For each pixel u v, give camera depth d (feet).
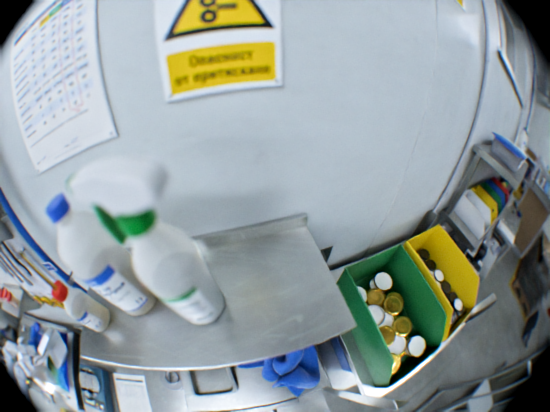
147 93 0.596
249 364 1.469
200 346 0.756
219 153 0.879
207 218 1.120
